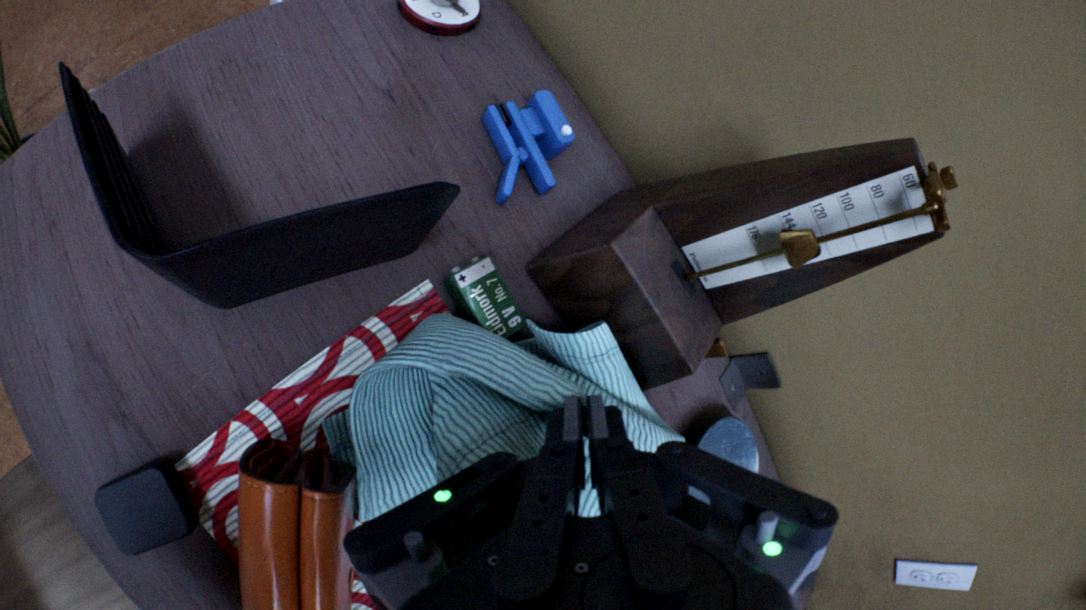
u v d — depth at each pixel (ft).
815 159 0.475
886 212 0.398
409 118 0.747
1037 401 0.390
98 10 1.681
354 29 0.706
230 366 0.521
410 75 0.761
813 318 0.868
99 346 0.390
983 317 0.487
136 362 0.429
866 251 0.453
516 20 0.944
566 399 0.518
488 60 0.871
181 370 0.473
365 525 0.288
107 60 1.881
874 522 0.963
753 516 0.267
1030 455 0.415
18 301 0.284
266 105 0.597
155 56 0.462
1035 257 0.338
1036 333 0.372
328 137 0.657
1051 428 0.353
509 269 0.807
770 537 0.243
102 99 0.396
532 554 0.227
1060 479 0.316
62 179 0.352
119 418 0.394
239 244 0.330
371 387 0.515
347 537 0.271
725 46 0.666
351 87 0.690
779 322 0.958
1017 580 0.422
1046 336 0.349
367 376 0.477
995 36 0.233
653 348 0.718
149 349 0.446
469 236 0.775
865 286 0.715
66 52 1.516
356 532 0.272
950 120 0.397
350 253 0.535
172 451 0.439
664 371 0.734
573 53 0.943
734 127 0.769
